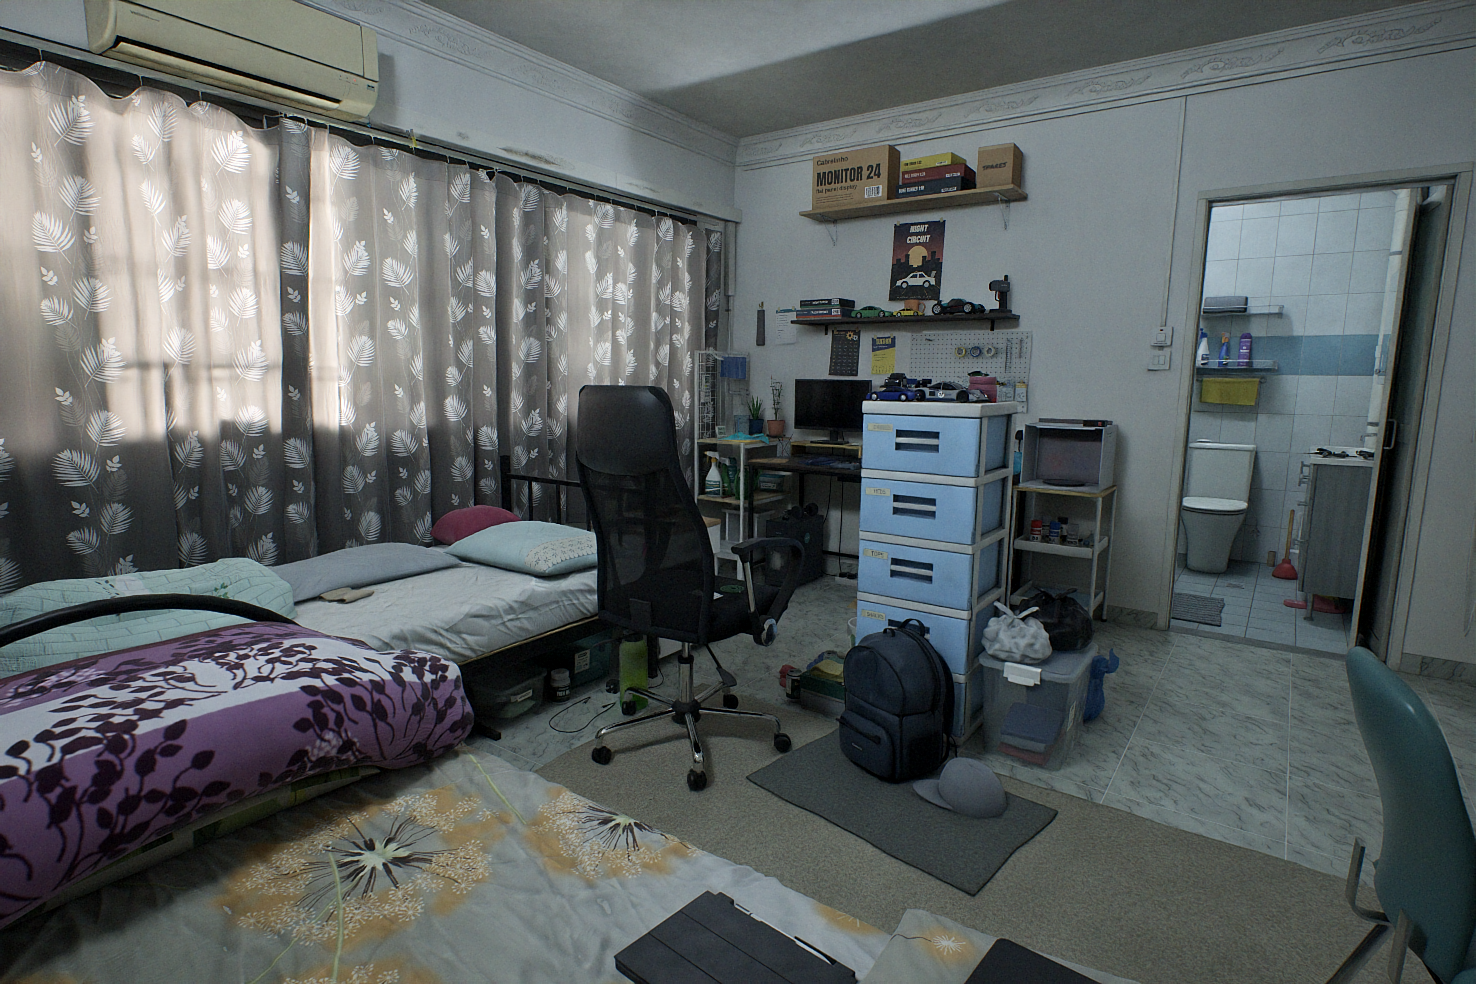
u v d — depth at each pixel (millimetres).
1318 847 2078
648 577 2367
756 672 3259
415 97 3177
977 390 2548
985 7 3034
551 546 2822
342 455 3023
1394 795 1097
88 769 1035
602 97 3917
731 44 3397
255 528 2780
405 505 3271
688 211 4621
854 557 4731
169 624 2009
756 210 4889
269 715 1215
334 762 1297
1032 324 4025
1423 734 996
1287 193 3385
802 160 4647
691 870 1180
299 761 1242
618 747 2584
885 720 2334
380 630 2227
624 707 2815
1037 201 3939
